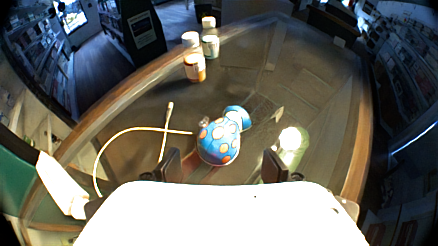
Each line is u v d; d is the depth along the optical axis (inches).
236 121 7.72
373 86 72.13
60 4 48.78
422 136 20.64
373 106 60.68
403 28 33.20
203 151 6.96
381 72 64.36
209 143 6.80
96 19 106.77
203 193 1.99
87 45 99.49
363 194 34.65
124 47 67.83
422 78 20.84
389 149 43.32
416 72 26.31
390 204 27.86
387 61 61.40
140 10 47.02
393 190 29.68
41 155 4.89
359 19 165.03
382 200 29.11
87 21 97.59
